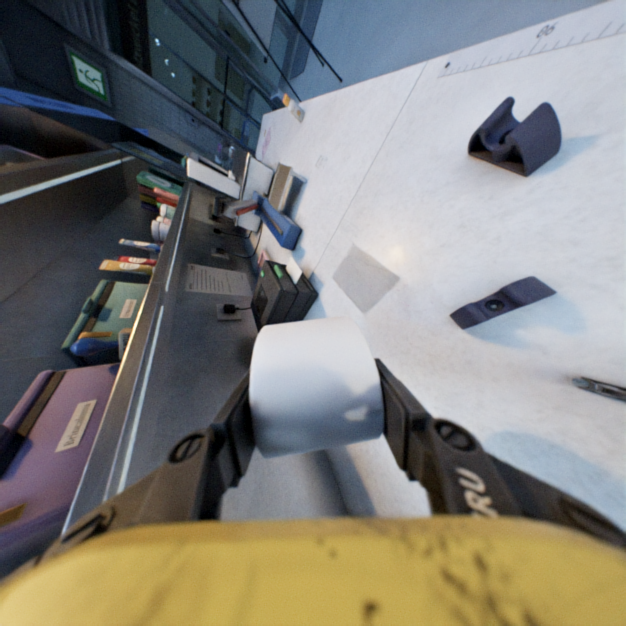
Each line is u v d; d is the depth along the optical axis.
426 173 0.236
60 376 0.195
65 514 0.137
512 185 0.171
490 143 0.166
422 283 0.235
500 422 0.172
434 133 0.230
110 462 0.132
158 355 0.286
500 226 0.177
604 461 0.128
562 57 0.150
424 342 0.230
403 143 0.264
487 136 0.163
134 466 0.182
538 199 0.157
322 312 0.416
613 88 0.130
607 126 0.132
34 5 1.498
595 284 0.134
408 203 0.255
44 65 1.772
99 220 0.621
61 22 1.589
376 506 0.280
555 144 0.141
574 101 0.144
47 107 0.716
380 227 0.292
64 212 0.457
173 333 0.433
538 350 0.154
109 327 0.262
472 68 0.199
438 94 0.227
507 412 0.168
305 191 0.503
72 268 0.436
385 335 0.278
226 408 0.060
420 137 0.244
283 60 2.480
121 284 0.320
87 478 0.123
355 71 1.428
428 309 0.228
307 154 0.501
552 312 0.149
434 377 0.220
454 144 0.211
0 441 0.148
